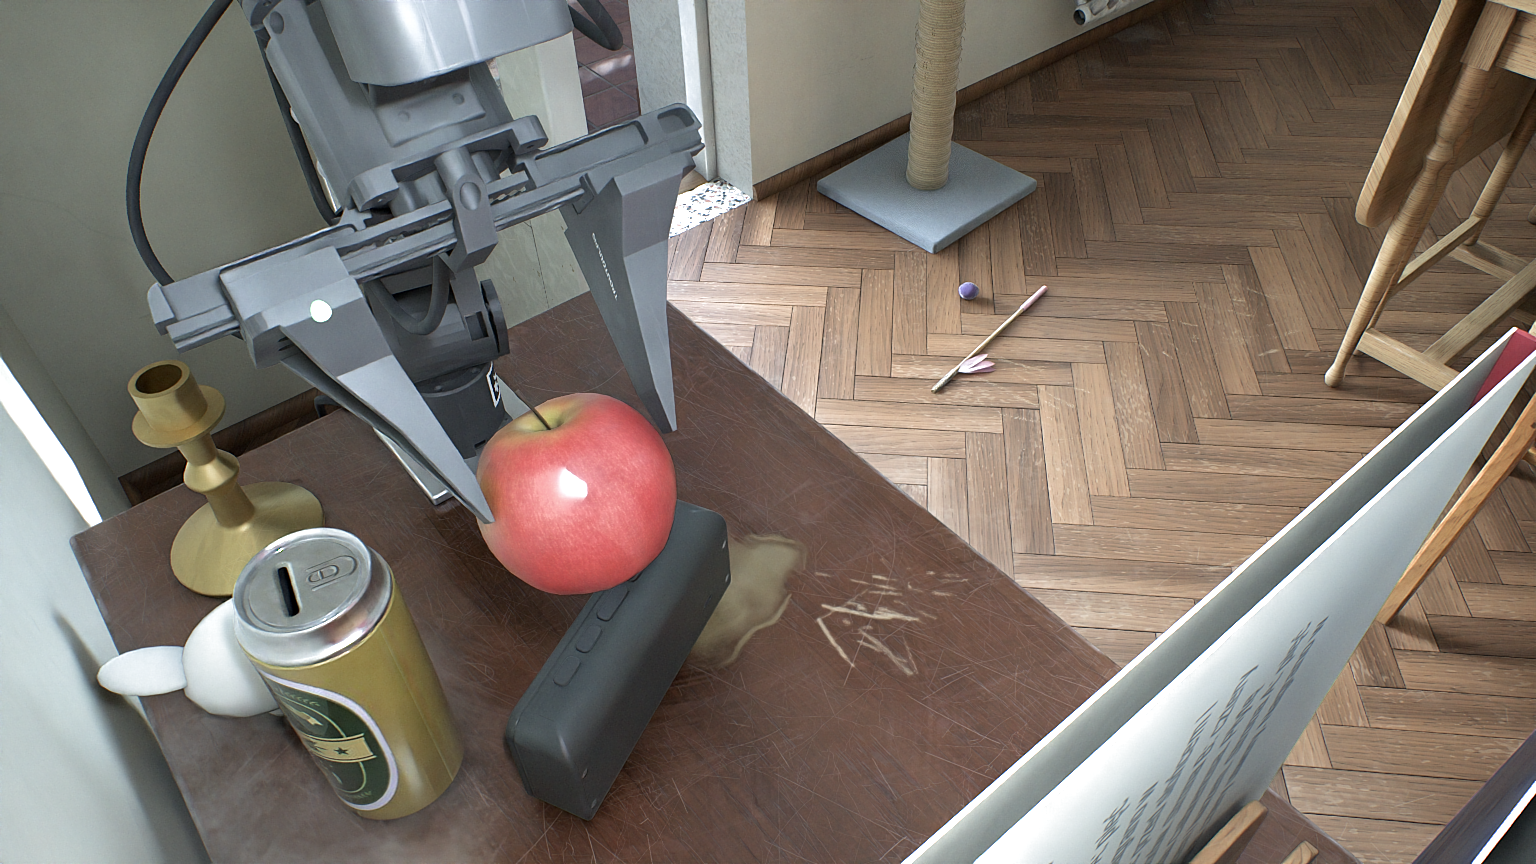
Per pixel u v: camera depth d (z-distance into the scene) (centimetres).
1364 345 189.7
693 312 219.8
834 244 235.3
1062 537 175.7
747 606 62.7
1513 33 149.9
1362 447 188.1
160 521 68.6
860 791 54.4
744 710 57.9
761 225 241.2
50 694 52.3
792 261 231.3
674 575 55.3
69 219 158.7
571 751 48.7
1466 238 207.8
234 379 189.8
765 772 55.3
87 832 44.9
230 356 186.9
